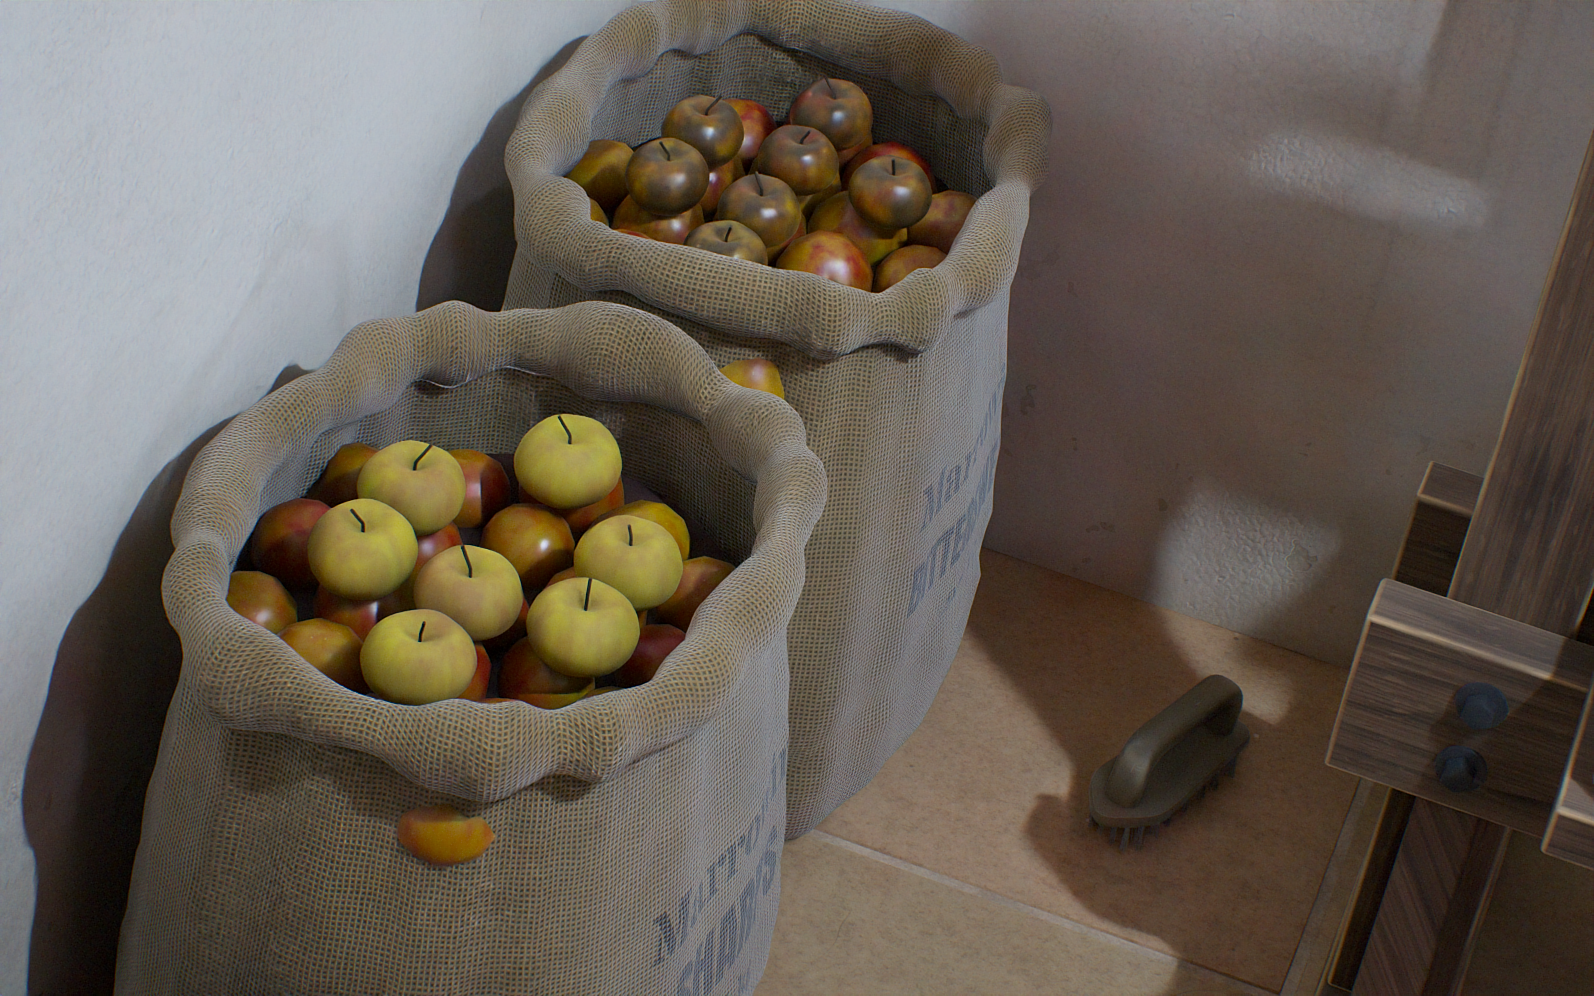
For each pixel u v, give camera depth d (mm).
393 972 1947
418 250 2366
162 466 2060
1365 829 2592
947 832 2527
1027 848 2525
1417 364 2572
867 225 2419
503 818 1912
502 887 1933
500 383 2199
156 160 1914
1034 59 2549
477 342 2156
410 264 2359
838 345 2217
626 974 2007
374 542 1997
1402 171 2494
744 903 2124
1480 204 2486
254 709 1880
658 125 2556
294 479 2117
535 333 2163
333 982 1955
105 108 1832
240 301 2094
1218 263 2585
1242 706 2684
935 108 2532
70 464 1934
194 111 1942
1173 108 2531
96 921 2193
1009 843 2527
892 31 2502
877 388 2278
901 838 2515
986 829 2535
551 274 2309
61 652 2005
